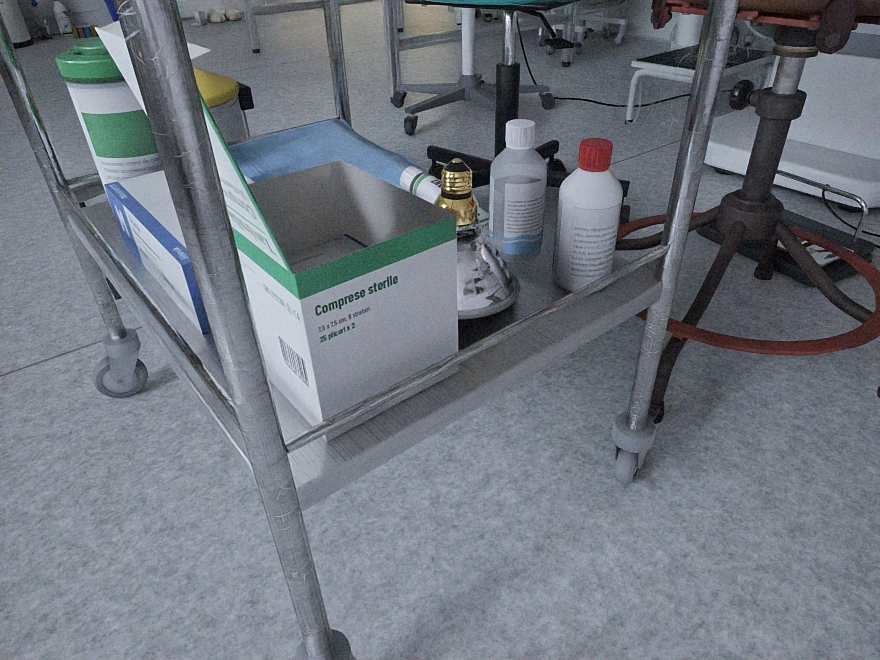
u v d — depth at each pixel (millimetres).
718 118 1727
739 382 911
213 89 1001
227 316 290
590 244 534
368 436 420
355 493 758
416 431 434
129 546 703
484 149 1833
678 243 554
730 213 867
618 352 981
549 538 696
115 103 644
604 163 509
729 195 886
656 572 656
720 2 445
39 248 1361
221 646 604
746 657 580
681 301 1101
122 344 861
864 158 1429
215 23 4233
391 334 411
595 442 818
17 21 3580
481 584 651
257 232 345
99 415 893
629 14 3248
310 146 823
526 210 584
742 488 747
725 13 447
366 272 373
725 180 1573
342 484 407
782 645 588
